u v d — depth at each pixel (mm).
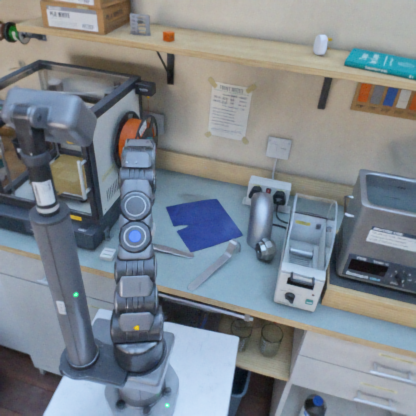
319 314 1104
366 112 1318
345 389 1239
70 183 1318
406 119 1297
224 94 1409
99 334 816
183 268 1207
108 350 781
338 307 1119
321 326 1073
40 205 523
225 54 1109
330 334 1075
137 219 701
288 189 1400
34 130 463
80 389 905
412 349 1033
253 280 1187
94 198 1161
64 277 595
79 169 1056
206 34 1267
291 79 1320
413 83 1021
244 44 1203
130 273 684
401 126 1315
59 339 1543
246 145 1507
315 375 1237
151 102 1509
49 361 1681
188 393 915
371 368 1146
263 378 1883
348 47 1218
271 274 1212
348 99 1309
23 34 1412
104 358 767
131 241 687
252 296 1138
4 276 1382
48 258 567
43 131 481
